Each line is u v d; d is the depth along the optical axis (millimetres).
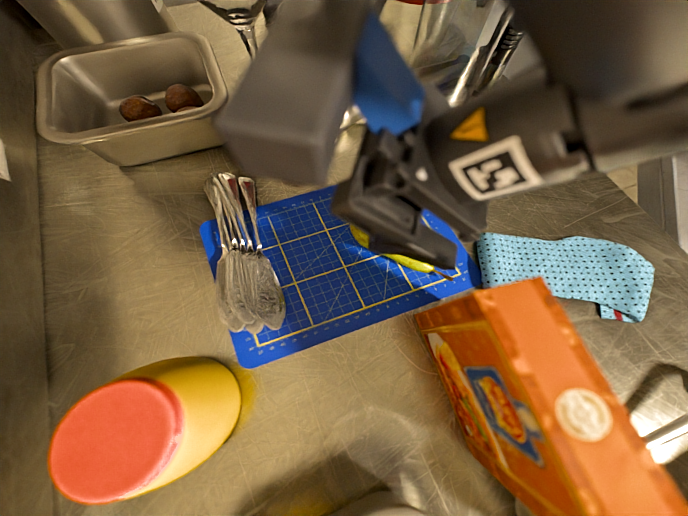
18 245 251
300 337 240
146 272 265
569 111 93
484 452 184
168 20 367
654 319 254
